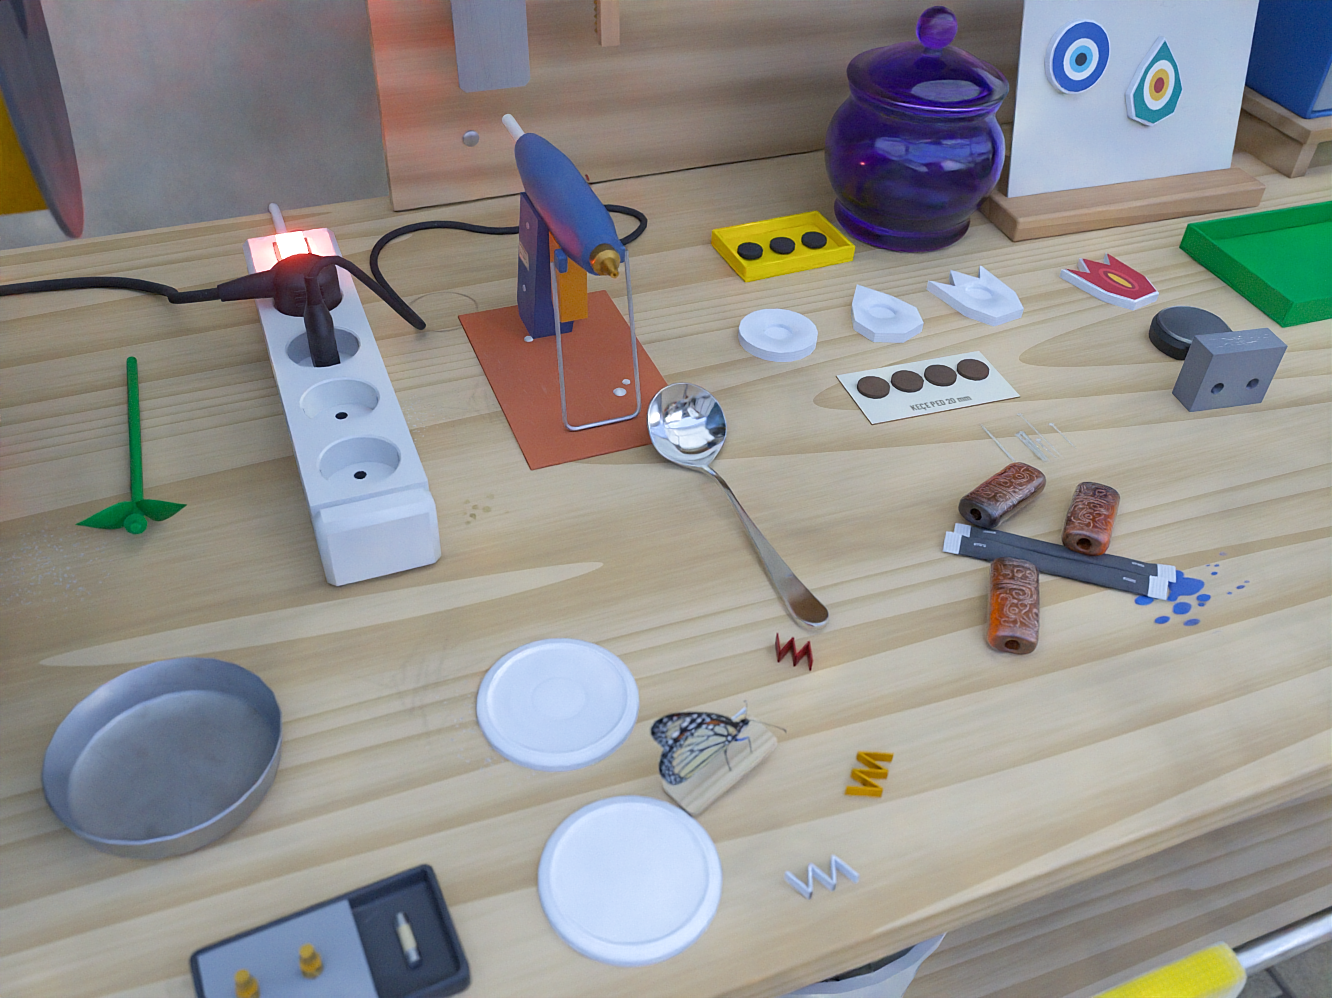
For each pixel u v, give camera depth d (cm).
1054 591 59.6
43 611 55.8
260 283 66.8
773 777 50.5
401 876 45.1
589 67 83.8
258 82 91.4
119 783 48.6
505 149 85.4
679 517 62.5
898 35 91.6
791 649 55.8
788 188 90.9
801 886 46.3
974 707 53.8
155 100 89.4
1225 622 58.5
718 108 89.8
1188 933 110.1
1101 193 88.5
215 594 57.0
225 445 65.3
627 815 48.3
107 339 72.3
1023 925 110.0
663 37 84.5
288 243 72.4
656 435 65.5
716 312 77.4
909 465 66.5
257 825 47.8
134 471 62.1
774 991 45.1
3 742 50.2
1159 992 48.4
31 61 44.6
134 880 45.7
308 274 62.5
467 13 74.7
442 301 77.1
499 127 84.1
